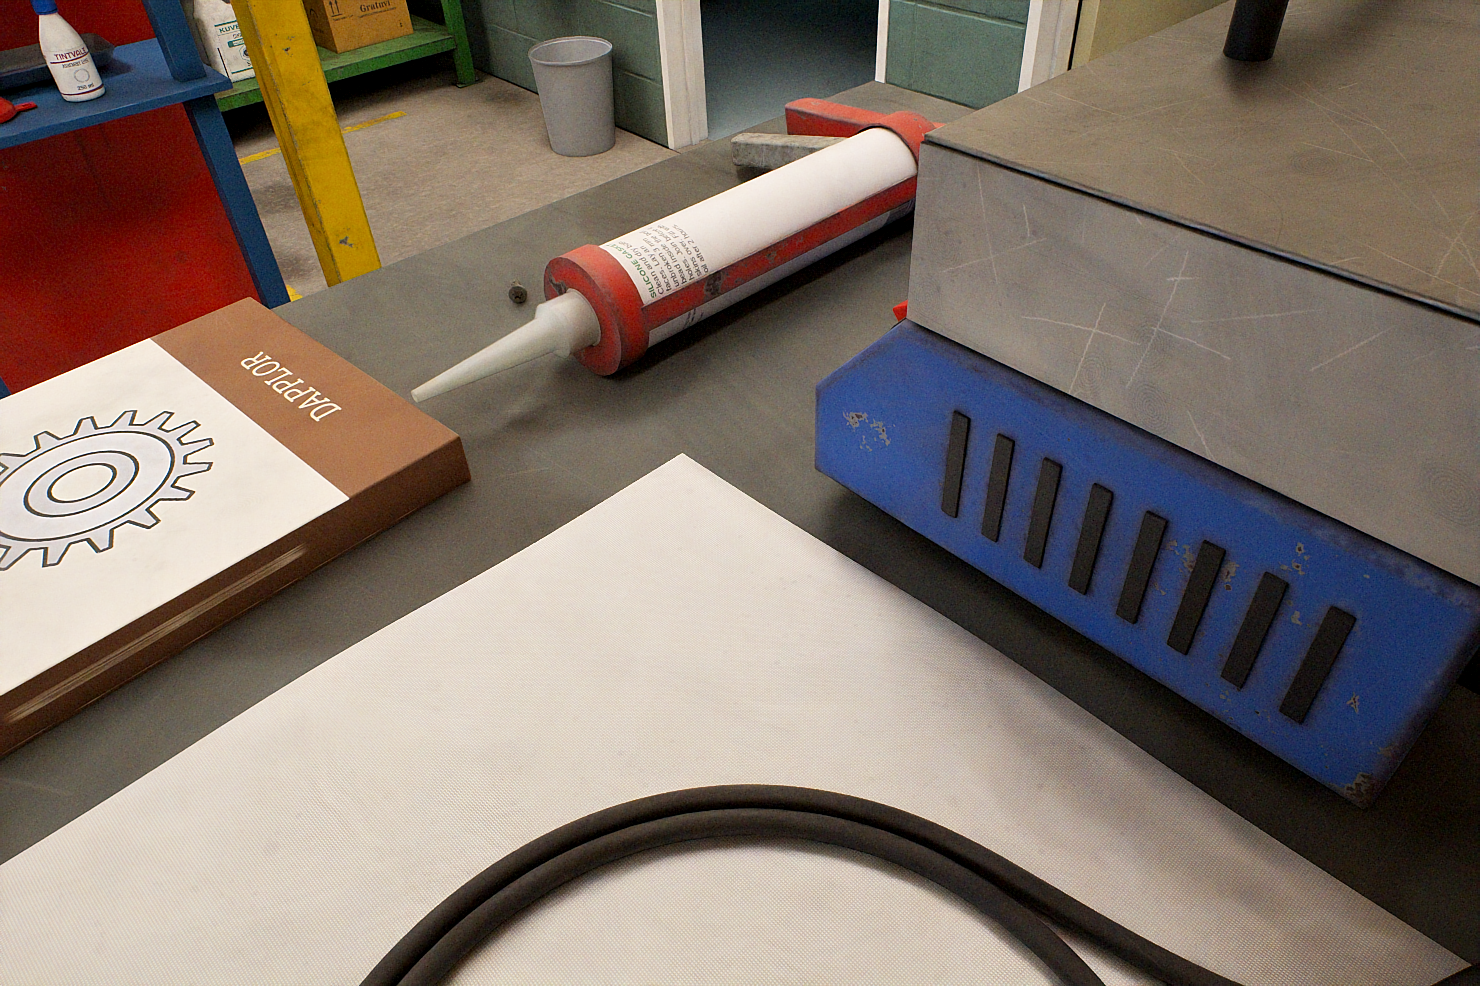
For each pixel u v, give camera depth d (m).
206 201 1.905
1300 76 0.287
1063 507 0.287
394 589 0.352
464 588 0.350
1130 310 0.242
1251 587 0.252
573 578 0.351
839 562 0.353
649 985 0.244
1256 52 0.296
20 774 0.298
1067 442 0.275
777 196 0.471
